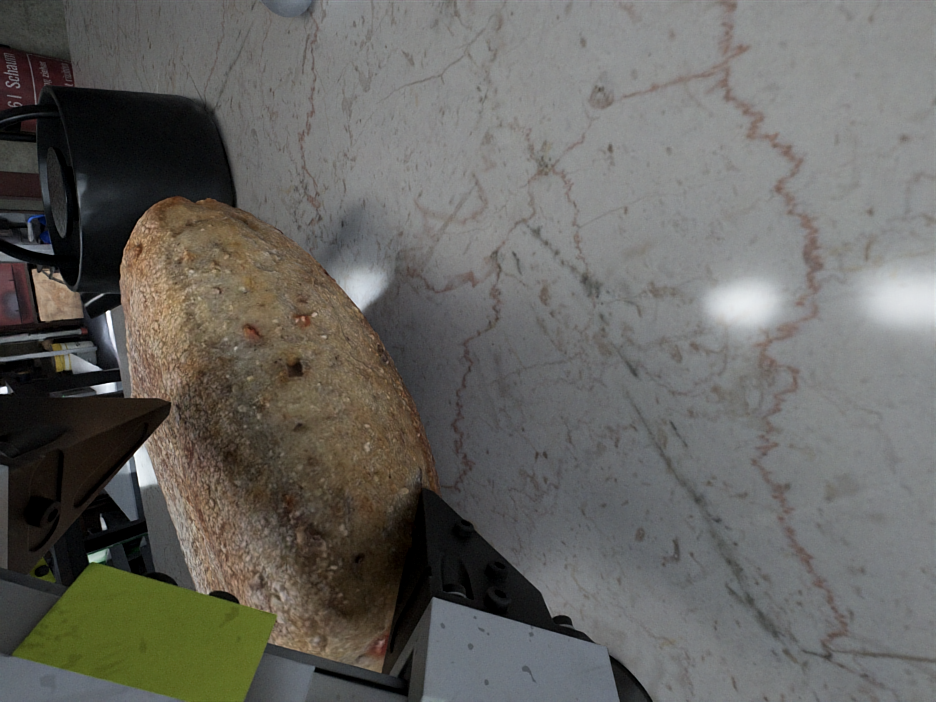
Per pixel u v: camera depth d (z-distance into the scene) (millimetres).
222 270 170
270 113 311
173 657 66
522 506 217
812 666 147
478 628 102
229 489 144
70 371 6182
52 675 59
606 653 110
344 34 251
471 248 214
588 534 196
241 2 316
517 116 189
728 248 146
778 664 154
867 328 127
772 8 130
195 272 167
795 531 145
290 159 303
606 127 166
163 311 164
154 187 321
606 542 190
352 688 92
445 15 205
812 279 133
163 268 169
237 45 327
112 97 324
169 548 651
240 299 166
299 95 286
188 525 201
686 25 145
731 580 160
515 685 94
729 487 156
